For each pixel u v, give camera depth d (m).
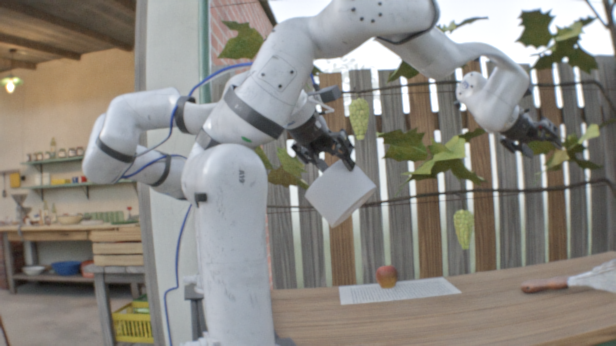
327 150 1.022
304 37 0.724
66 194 5.339
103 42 4.591
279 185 1.877
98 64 5.373
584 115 1.851
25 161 5.375
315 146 1.036
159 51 1.960
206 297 0.650
